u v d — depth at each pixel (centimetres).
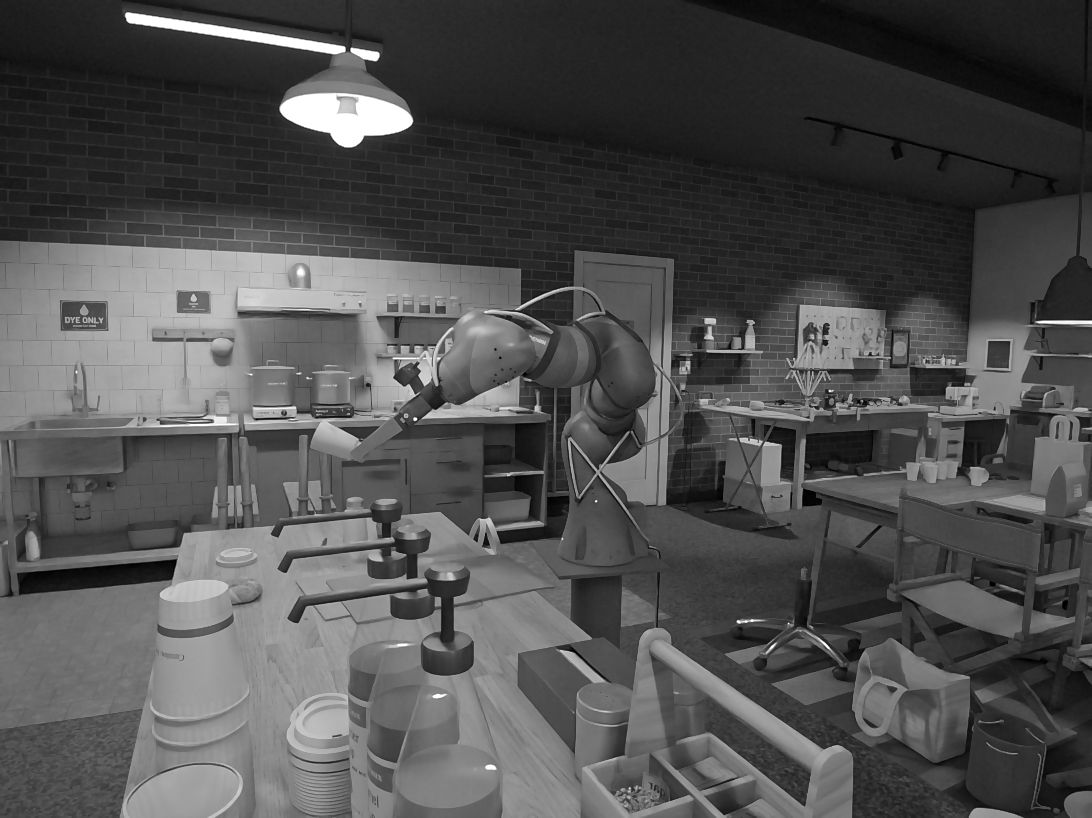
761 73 391.8
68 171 391.0
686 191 576.8
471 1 314.3
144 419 391.5
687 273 584.8
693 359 595.8
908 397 721.3
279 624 113.0
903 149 530.7
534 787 72.5
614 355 157.9
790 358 643.7
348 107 122.5
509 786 72.6
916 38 333.4
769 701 266.1
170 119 411.4
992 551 228.6
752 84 409.3
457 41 358.5
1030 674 285.6
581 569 190.5
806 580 305.2
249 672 96.1
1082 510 253.0
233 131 427.3
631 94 433.0
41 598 347.9
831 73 387.1
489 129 499.0
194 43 358.2
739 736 241.5
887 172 603.3
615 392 160.0
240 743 64.3
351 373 473.8
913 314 712.9
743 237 606.9
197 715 60.8
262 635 108.5
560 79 410.4
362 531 157.1
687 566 431.5
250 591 121.7
